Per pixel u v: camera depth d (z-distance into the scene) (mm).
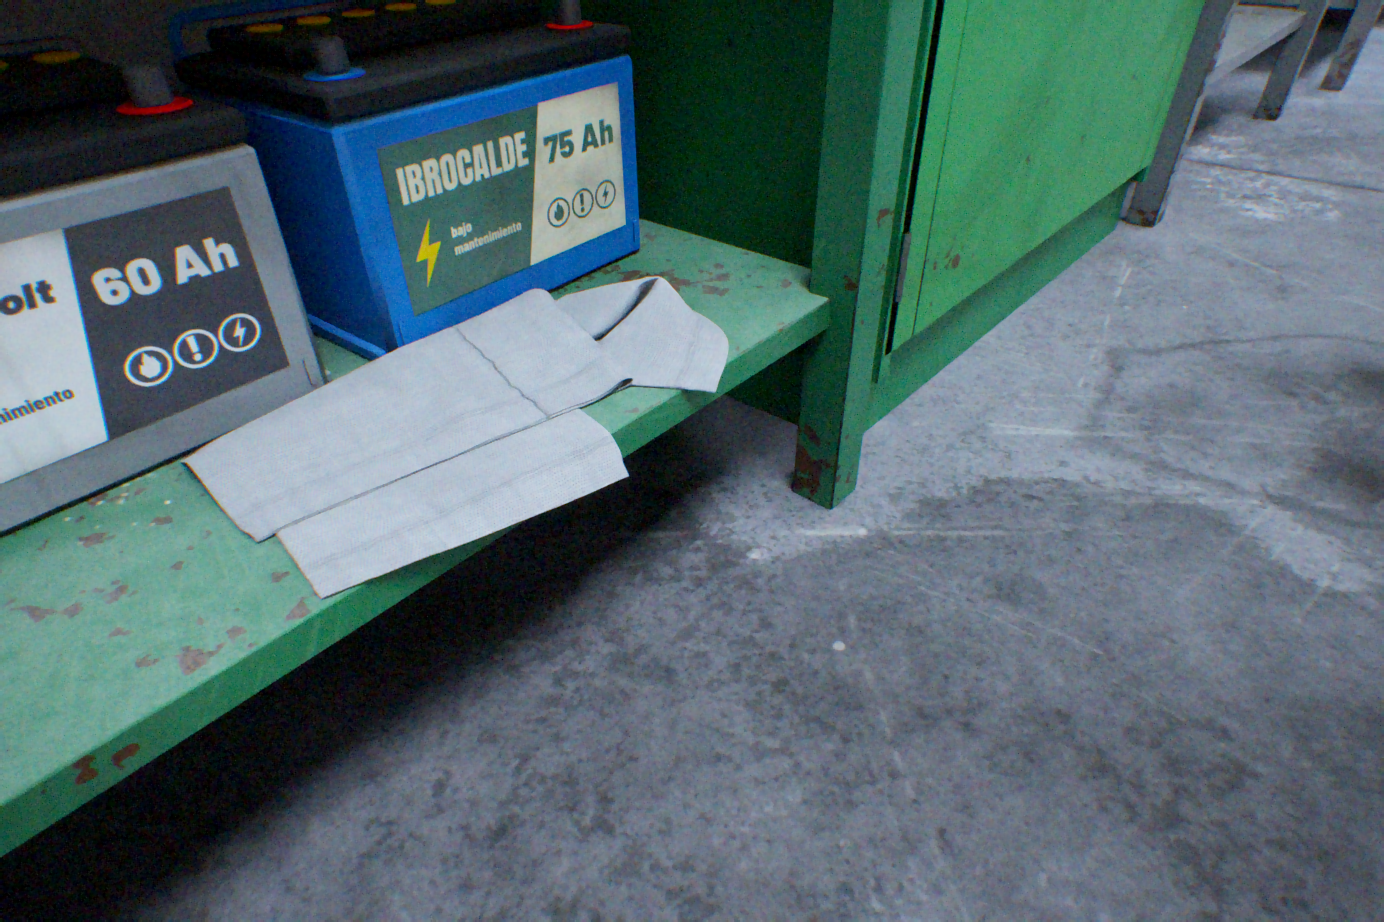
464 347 531
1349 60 1837
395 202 497
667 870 470
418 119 488
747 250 691
